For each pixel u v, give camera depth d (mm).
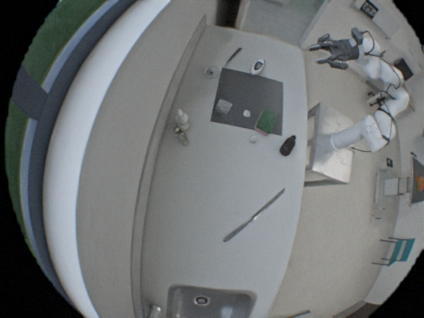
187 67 704
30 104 106
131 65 298
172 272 498
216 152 630
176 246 530
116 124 308
